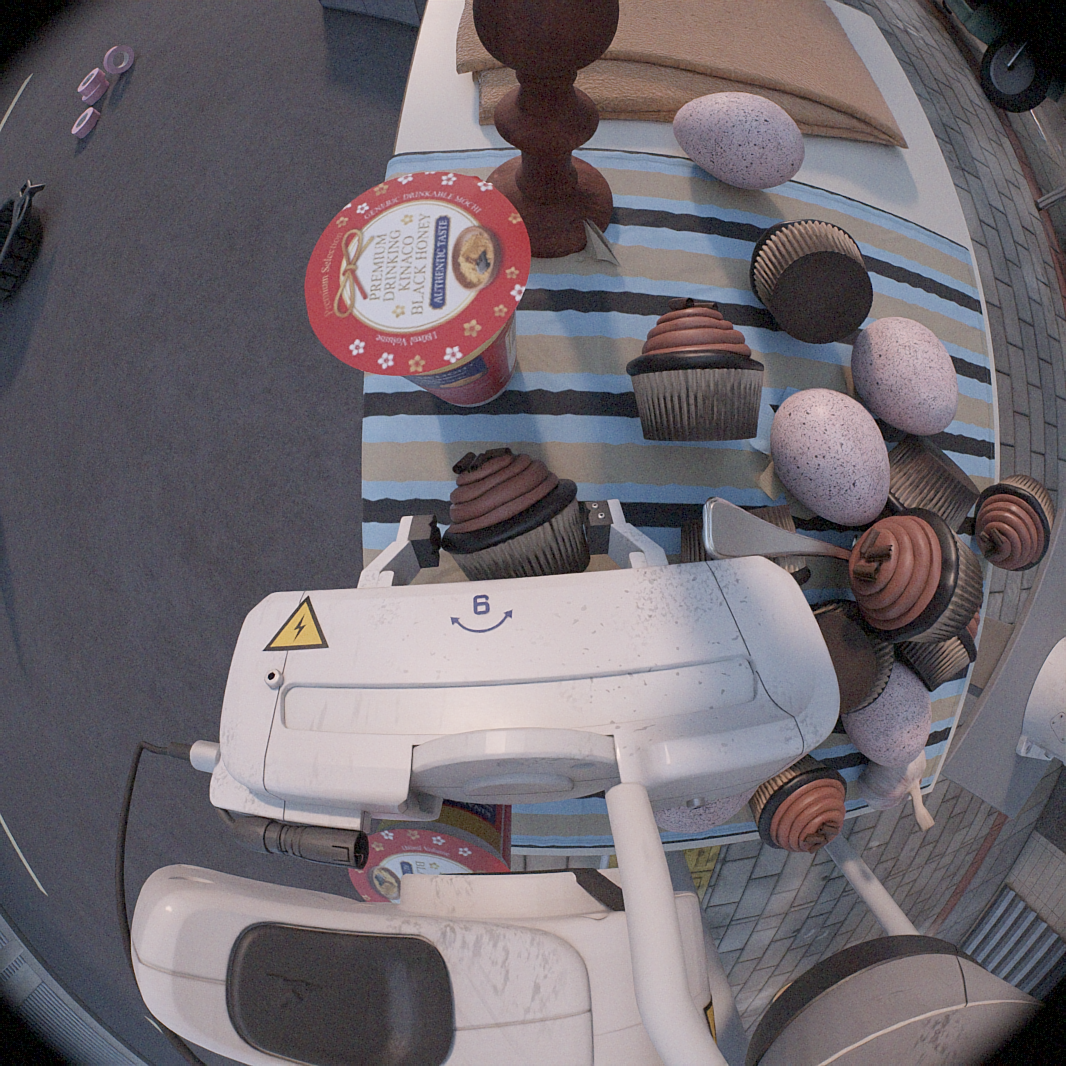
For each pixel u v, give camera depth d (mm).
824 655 106
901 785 196
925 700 174
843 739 234
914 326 155
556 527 171
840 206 195
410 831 130
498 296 110
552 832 248
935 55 528
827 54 156
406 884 78
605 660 119
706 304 165
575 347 216
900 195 189
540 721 110
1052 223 585
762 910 884
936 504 160
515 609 134
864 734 190
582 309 213
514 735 93
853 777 237
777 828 198
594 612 131
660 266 208
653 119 194
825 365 210
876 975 60
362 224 109
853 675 168
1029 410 696
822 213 197
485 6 71
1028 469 713
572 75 107
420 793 124
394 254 109
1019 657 273
